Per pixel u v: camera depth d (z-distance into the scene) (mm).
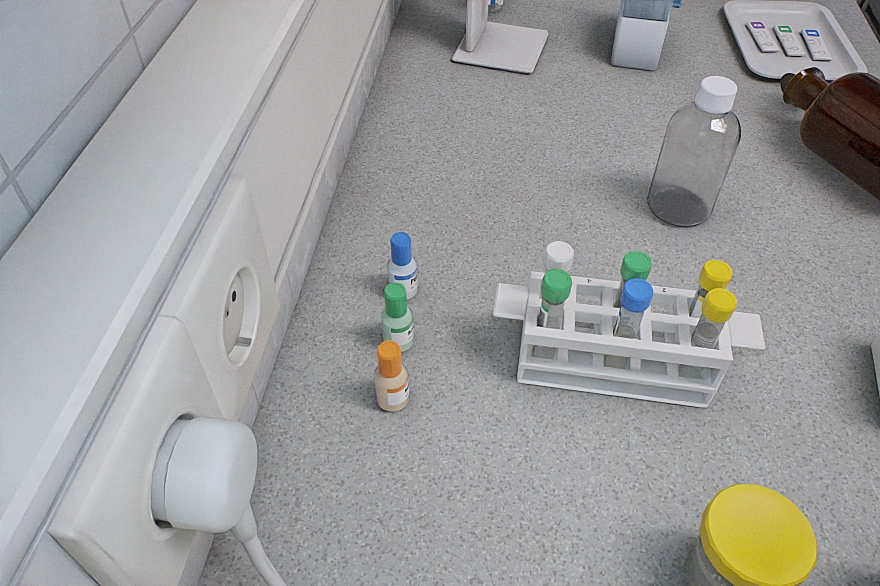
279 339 566
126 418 214
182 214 257
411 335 559
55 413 198
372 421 525
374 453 507
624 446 511
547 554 459
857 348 569
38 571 190
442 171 721
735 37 881
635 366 527
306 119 393
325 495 486
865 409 531
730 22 902
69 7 266
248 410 509
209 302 262
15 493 182
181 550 259
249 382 314
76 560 207
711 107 583
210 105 299
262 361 529
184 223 257
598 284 532
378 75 841
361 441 514
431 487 490
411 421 525
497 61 846
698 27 916
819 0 965
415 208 683
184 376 247
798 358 563
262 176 333
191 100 302
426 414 529
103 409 213
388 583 446
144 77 314
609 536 466
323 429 521
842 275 623
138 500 222
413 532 468
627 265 489
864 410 530
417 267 590
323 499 484
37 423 196
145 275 236
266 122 331
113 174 269
